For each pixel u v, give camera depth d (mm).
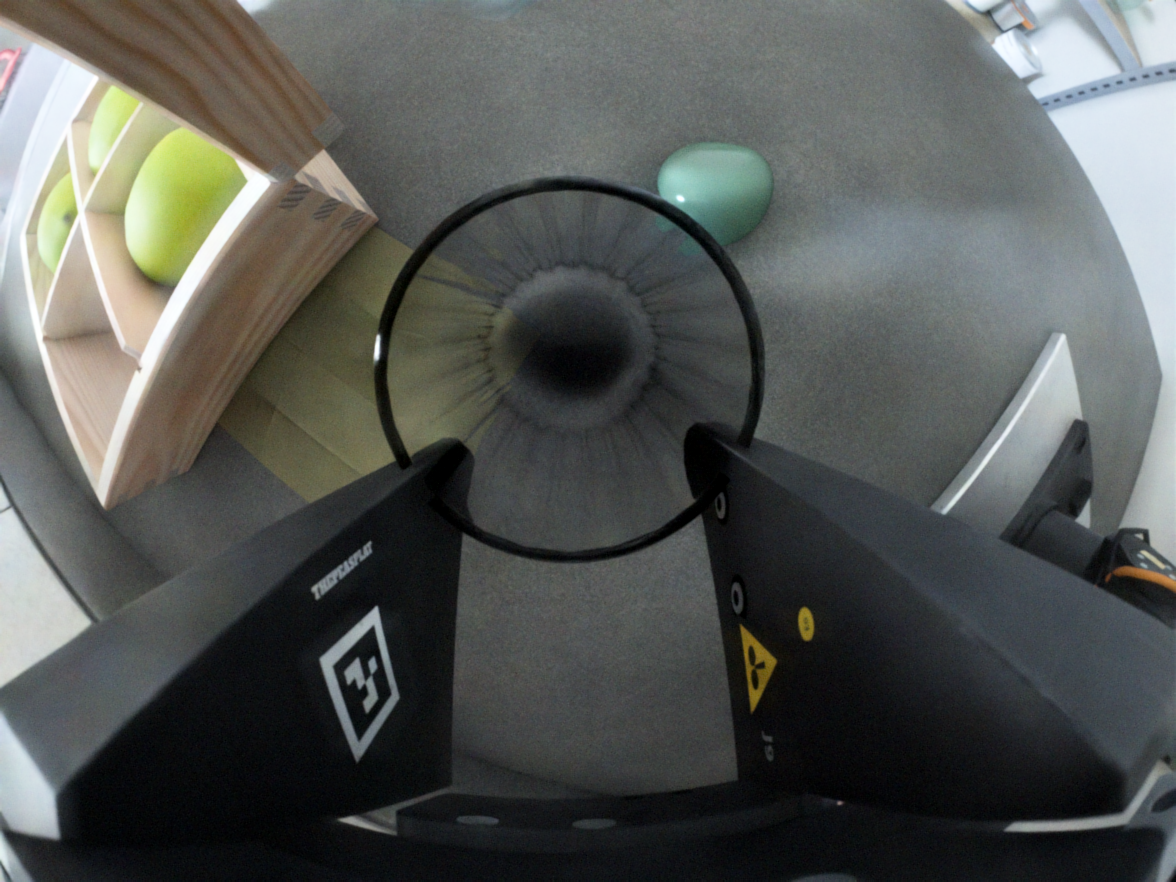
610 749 223
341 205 121
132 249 91
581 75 136
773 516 54
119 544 185
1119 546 90
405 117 140
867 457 176
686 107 140
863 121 136
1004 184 135
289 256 122
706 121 141
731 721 218
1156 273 148
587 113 141
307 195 102
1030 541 158
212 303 103
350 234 143
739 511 68
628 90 138
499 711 214
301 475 179
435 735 60
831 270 156
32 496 134
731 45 130
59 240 82
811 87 133
